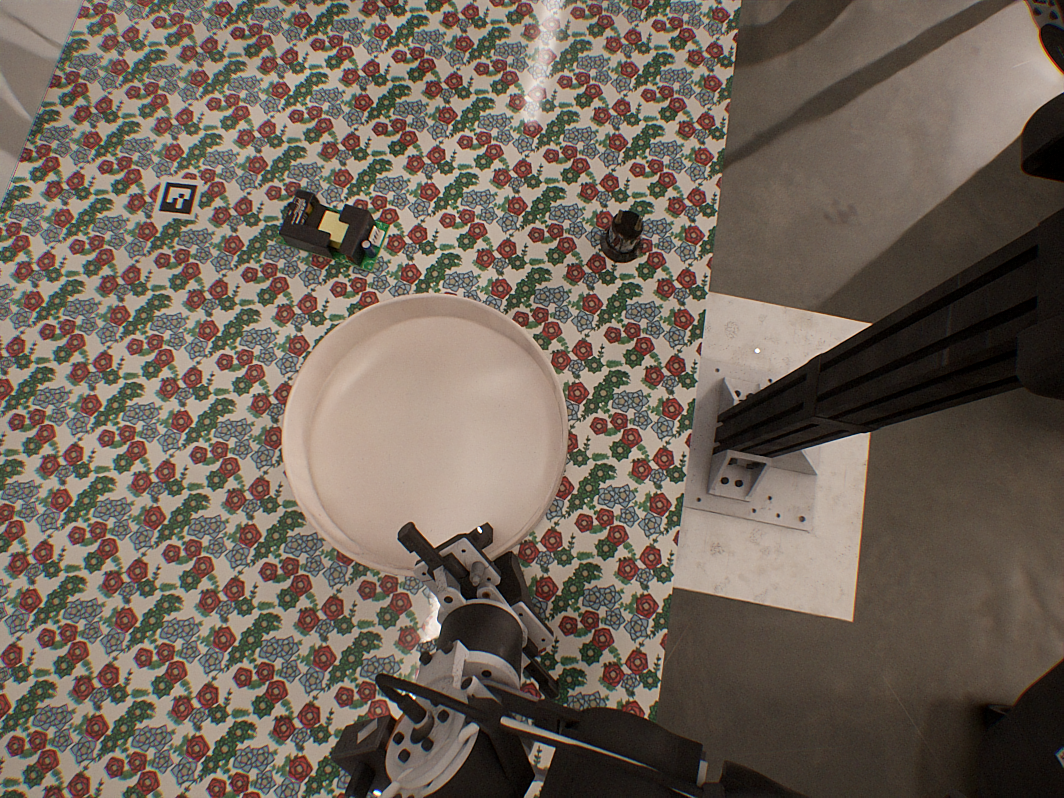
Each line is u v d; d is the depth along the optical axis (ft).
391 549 1.730
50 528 1.743
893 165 4.975
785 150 4.985
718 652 4.186
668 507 1.785
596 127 2.036
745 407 2.527
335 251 1.918
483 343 1.860
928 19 5.280
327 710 1.658
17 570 1.718
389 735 1.169
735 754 4.055
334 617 1.708
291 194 1.969
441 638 1.266
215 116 2.024
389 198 1.971
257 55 2.074
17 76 1.916
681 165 2.012
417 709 1.018
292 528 1.756
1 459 1.781
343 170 1.989
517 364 1.848
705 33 2.120
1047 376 0.858
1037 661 4.201
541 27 2.114
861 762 4.054
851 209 4.886
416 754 0.976
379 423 1.806
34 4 1.926
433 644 1.698
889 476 4.452
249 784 1.617
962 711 4.128
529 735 0.972
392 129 2.023
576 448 1.816
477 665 1.162
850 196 4.910
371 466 1.780
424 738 1.038
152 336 1.865
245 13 2.109
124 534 1.744
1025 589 4.301
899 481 4.445
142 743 1.632
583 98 2.058
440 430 1.805
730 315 3.047
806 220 4.859
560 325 1.893
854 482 2.887
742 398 2.901
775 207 4.878
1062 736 0.706
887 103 5.095
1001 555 4.347
